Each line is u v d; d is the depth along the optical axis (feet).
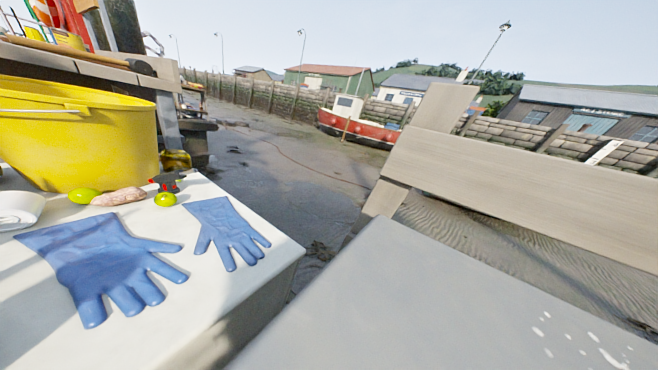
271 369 0.272
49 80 2.700
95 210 1.147
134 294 0.755
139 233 1.060
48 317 0.640
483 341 0.390
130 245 0.950
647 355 0.454
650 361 0.440
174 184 1.487
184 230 1.161
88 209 1.141
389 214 1.042
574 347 0.427
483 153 0.673
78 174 1.161
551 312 0.517
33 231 0.899
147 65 2.150
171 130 2.355
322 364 0.291
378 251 0.596
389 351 0.331
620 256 0.561
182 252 1.008
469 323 0.423
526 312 0.495
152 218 1.194
